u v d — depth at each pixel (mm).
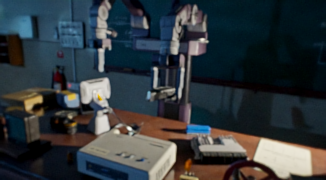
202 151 929
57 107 1464
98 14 1026
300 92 2102
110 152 783
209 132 1170
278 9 2034
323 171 905
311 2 1930
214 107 2488
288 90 2137
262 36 2131
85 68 3066
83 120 1282
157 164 736
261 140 1140
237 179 551
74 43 2993
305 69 2055
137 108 2883
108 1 1083
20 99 1382
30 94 1490
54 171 823
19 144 941
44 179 777
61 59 3197
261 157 981
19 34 3412
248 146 1078
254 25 2136
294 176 617
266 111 2288
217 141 1063
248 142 1118
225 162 919
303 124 2183
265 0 2057
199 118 2585
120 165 723
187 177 760
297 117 2190
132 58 2723
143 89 2787
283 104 2212
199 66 2427
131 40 2675
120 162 729
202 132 1170
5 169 820
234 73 2303
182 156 964
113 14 2691
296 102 2164
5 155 906
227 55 2291
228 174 612
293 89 2119
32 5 3184
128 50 2720
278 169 899
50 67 3314
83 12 2878
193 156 968
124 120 1311
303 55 2037
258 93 2279
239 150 952
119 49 2765
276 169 898
